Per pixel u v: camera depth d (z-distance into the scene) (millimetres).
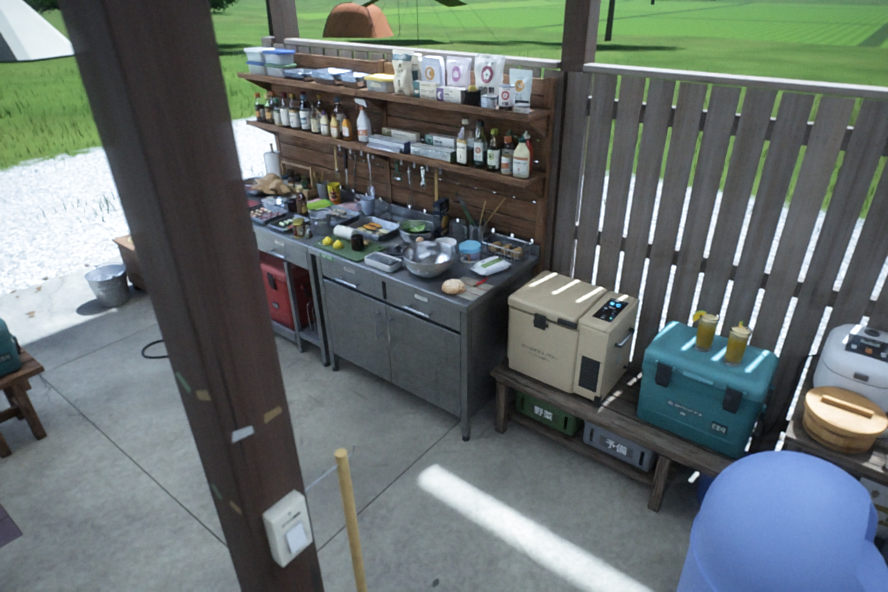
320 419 3103
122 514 2549
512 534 2458
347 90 3076
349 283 2966
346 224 3337
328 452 2886
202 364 791
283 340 3786
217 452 898
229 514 989
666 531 2472
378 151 3114
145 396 3274
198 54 659
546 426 2912
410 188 3368
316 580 1150
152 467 2795
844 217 2118
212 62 674
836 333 2118
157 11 610
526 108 2511
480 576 2284
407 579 2273
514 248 3035
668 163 2435
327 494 2649
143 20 602
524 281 2949
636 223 2632
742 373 2206
